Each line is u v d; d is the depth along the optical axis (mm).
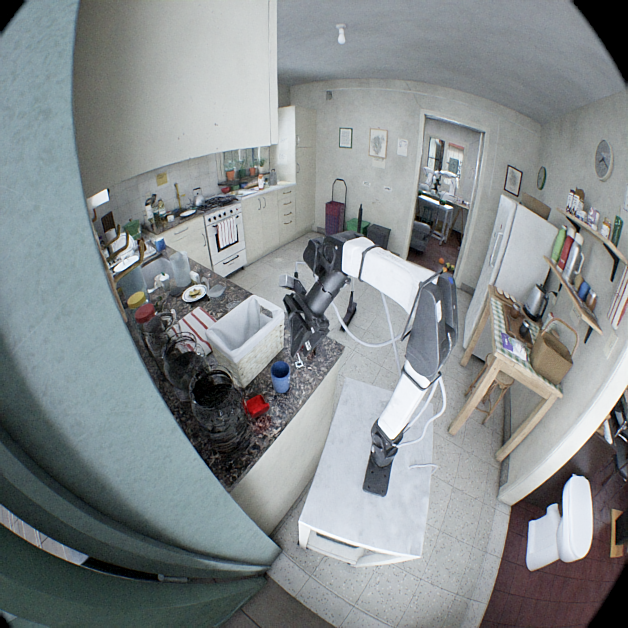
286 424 638
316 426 911
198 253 2468
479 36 516
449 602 589
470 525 900
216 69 181
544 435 734
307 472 1122
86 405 91
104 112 112
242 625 635
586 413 394
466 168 3884
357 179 3270
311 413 792
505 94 1041
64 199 56
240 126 247
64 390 77
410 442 490
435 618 546
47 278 59
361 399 714
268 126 282
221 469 522
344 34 1174
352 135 2945
